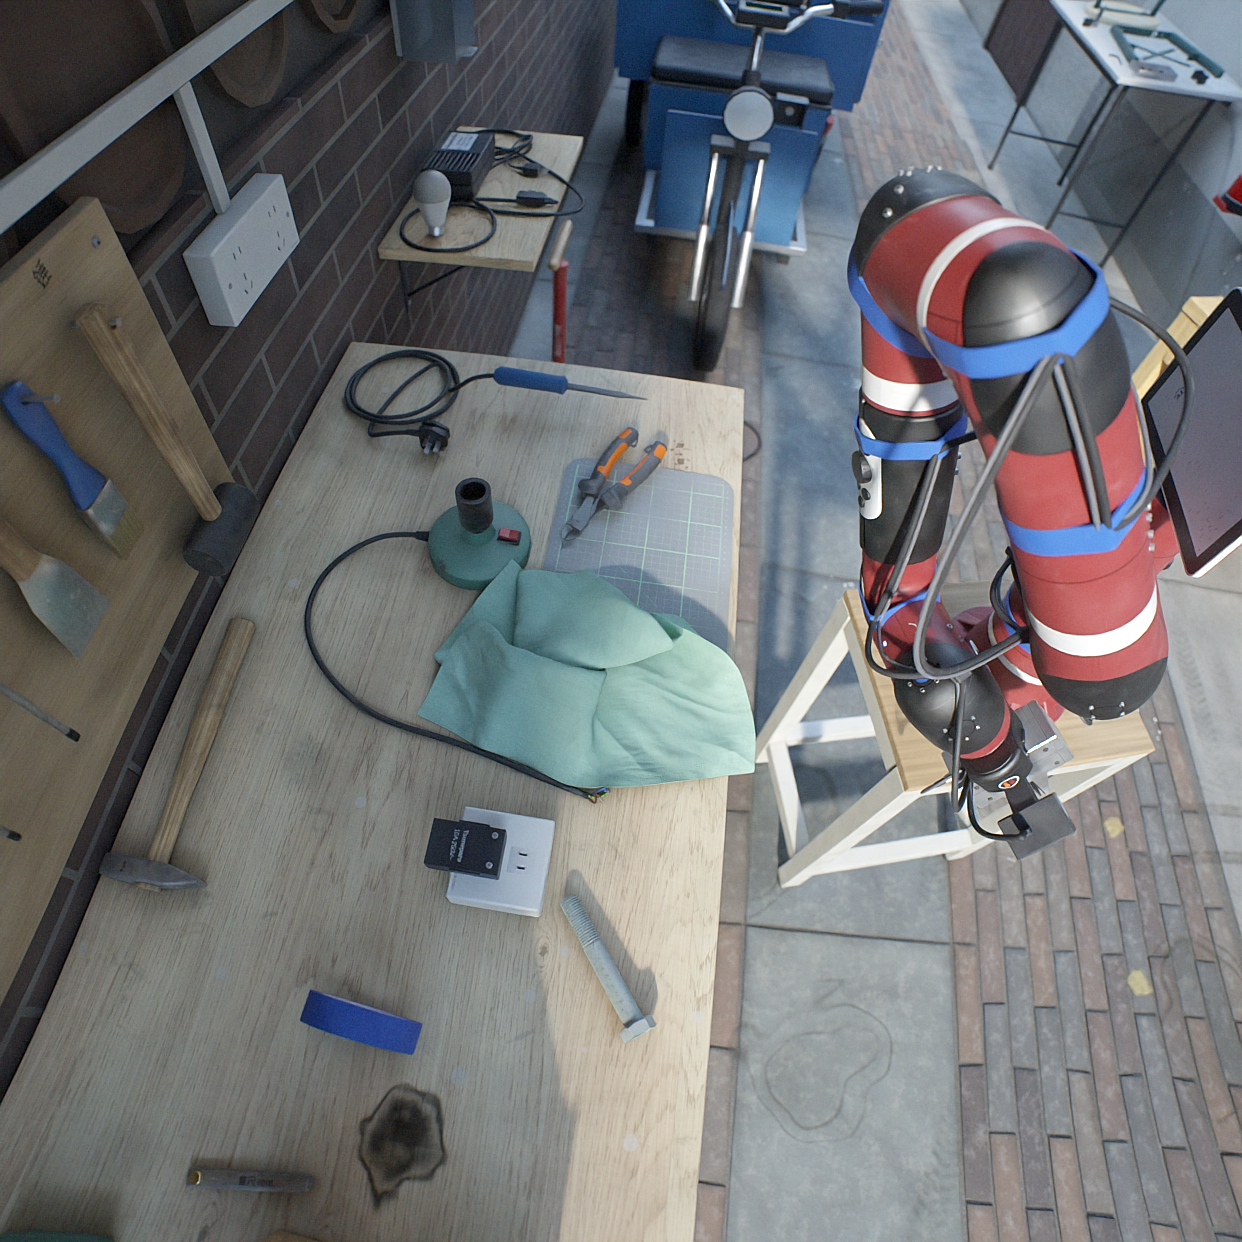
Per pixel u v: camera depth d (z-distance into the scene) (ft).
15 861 1.685
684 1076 1.926
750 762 2.499
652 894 2.198
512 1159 1.782
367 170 3.265
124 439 1.921
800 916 4.691
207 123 2.130
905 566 2.224
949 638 2.290
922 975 4.515
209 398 2.391
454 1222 1.690
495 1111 1.843
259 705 2.422
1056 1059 4.256
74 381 1.683
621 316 7.920
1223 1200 3.886
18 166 1.513
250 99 2.238
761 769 5.230
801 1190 3.817
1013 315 1.223
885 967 4.535
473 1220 1.696
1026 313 1.213
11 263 1.463
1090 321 1.205
